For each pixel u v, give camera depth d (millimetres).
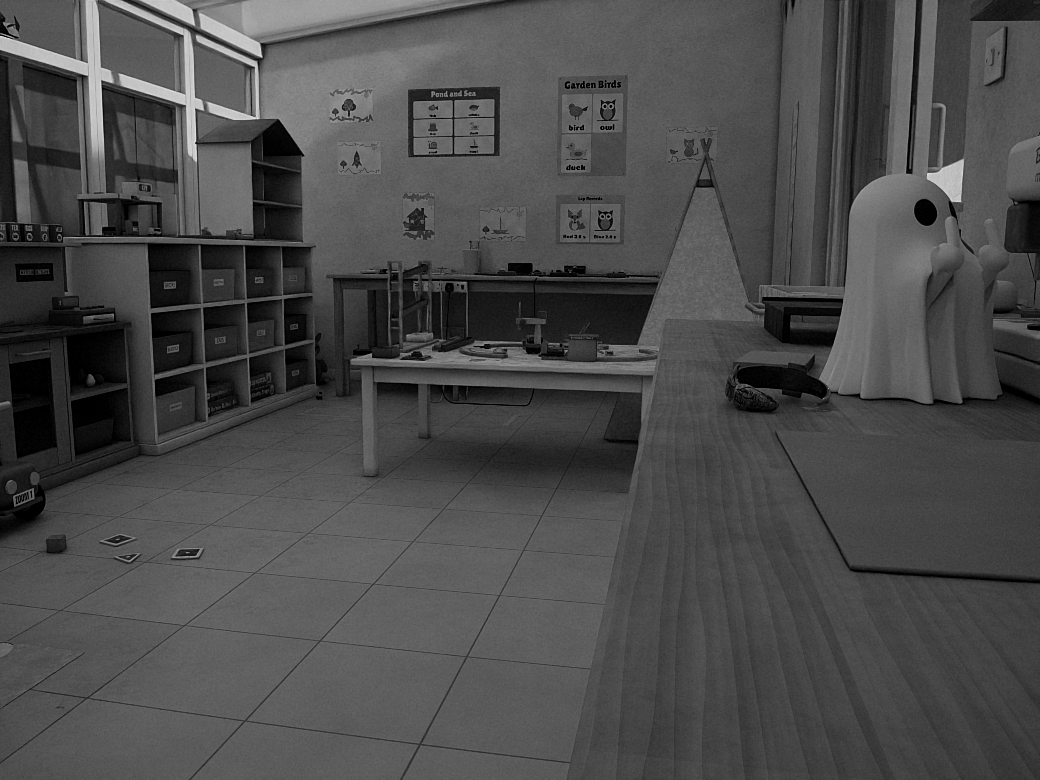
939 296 537
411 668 1689
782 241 4505
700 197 3872
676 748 155
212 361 3880
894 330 546
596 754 153
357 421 4203
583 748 156
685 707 169
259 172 4531
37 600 1980
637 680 180
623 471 3274
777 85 4810
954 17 2659
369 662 1711
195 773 1326
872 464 365
